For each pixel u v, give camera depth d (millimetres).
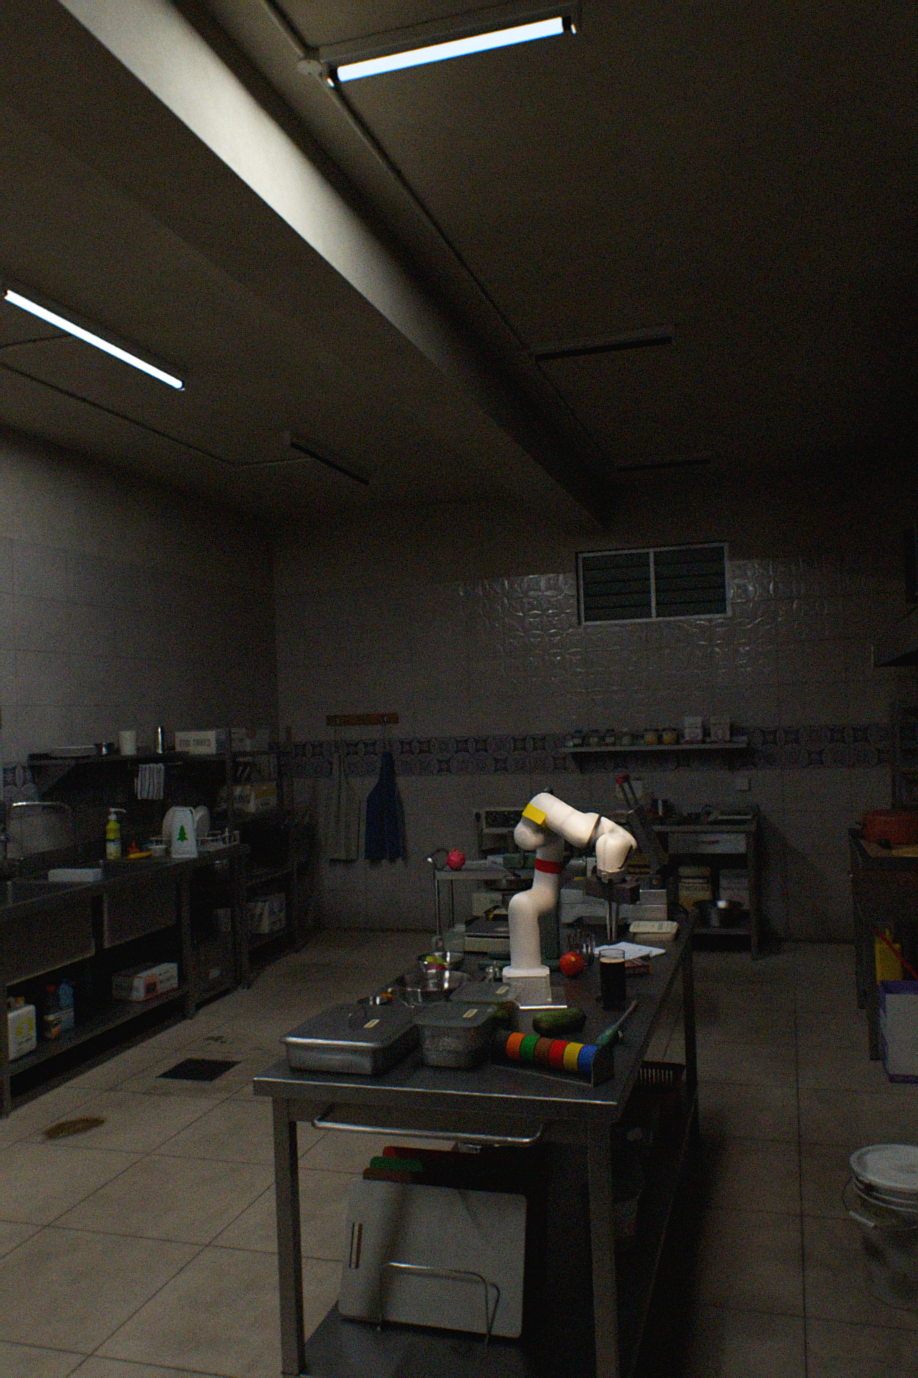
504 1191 2624
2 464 5676
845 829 7438
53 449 6084
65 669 6109
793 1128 4182
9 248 3612
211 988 6330
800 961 6875
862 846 5377
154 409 5512
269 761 8278
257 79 2677
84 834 6215
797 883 7527
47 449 6033
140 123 2327
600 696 7922
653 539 7815
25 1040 4797
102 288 3970
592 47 2638
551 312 4378
